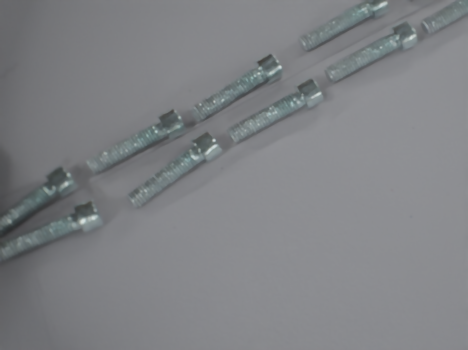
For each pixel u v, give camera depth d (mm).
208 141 587
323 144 601
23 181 594
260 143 602
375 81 620
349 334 547
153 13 647
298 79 622
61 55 634
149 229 578
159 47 635
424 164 593
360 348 543
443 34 634
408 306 553
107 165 592
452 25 637
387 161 594
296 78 622
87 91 622
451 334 545
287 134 604
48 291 562
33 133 609
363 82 620
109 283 564
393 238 572
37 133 609
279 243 572
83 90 622
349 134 603
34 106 618
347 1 648
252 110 612
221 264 567
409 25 620
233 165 596
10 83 626
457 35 634
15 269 569
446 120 606
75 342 549
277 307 555
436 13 631
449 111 609
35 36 641
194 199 586
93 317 555
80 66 630
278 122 608
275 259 568
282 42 635
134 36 639
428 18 628
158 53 633
